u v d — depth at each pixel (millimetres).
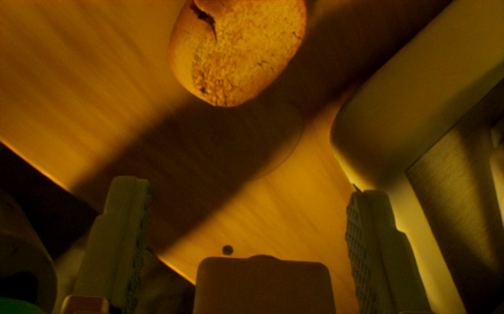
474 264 574
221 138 402
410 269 187
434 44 414
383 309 175
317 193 496
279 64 361
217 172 418
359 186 444
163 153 382
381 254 193
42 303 433
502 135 431
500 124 433
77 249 495
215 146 403
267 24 339
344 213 535
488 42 402
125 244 189
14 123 314
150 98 353
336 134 424
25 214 434
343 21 402
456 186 461
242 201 450
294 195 481
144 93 349
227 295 135
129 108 349
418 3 432
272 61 357
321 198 503
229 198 440
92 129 343
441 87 401
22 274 405
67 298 167
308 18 384
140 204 205
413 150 401
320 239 538
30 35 292
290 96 415
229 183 431
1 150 406
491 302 668
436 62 409
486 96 411
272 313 132
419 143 400
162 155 382
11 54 292
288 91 411
